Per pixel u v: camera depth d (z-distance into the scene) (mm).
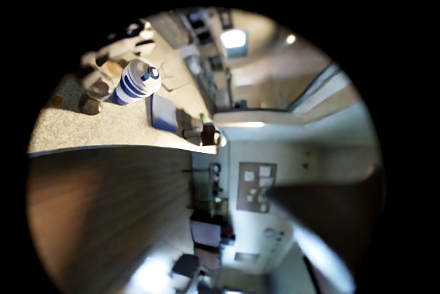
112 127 151
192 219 2410
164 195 1539
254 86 2448
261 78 2178
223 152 2055
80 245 367
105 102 111
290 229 1927
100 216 604
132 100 141
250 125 878
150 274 1121
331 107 206
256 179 1953
